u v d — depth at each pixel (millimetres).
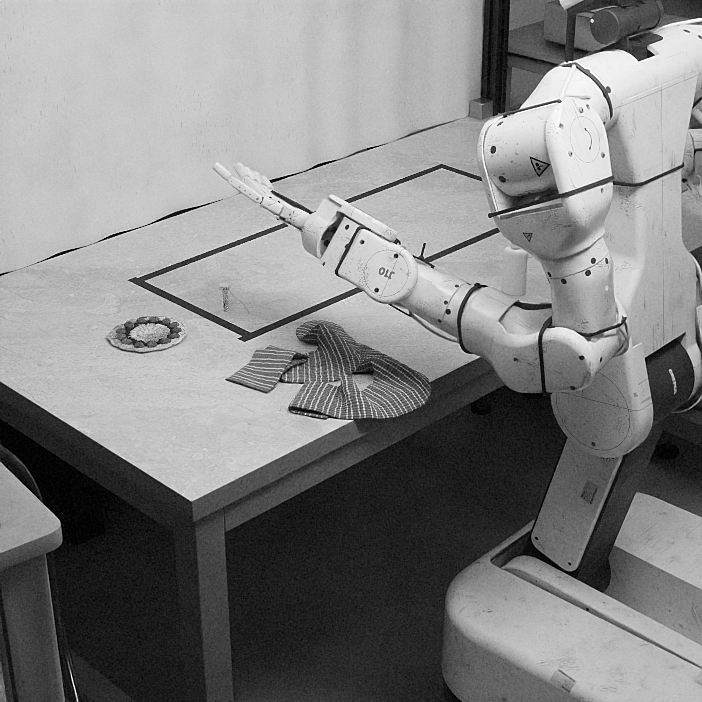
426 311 1981
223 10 2588
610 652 2129
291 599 2861
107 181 2542
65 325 2265
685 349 2117
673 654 2130
